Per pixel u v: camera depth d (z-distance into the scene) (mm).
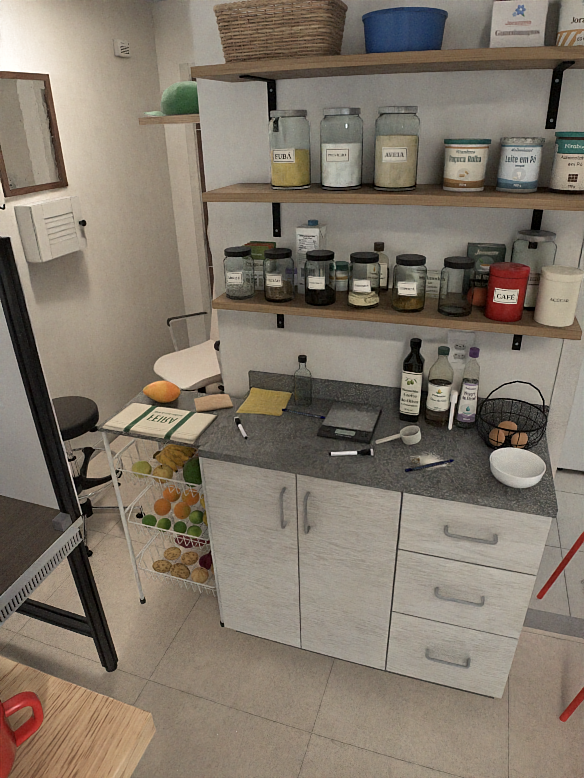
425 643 1643
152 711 1757
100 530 2586
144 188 3323
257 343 1840
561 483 2800
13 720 331
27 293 2533
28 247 2456
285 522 1596
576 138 1154
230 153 1578
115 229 3106
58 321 2759
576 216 1355
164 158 3487
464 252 1488
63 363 2834
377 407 1764
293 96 1450
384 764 1582
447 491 1358
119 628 2067
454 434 1599
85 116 2737
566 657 1880
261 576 1749
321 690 1813
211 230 1709
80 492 2543
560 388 1555
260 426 1677
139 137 3201
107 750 315
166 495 2143
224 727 1704
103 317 3107
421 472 1433
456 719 1699
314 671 1880
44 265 2614
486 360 1605
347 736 1666
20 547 1487
